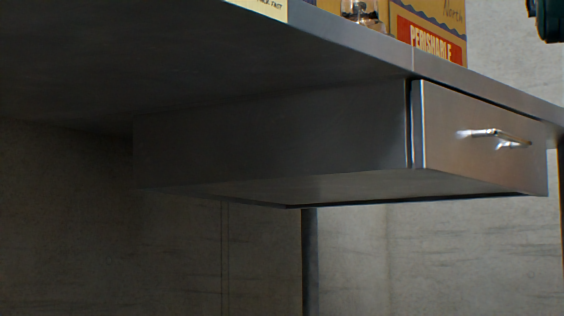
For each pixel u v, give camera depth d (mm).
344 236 2919
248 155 1792
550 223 2808
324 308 2807
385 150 1629
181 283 2361
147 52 1474
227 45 1429
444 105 1656
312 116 1720
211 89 1724
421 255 3031
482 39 2987
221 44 1424
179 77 1635
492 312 2881
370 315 2989
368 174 1746
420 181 1836
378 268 3048
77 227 2125
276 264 2653
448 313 2961
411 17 1835
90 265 2144
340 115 1687
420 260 3032
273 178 1756
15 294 1984
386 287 3074
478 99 1783
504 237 2883
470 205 2955
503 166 1813
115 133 2185
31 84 1701
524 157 1890
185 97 1794
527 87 2889
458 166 1675
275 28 1338
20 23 1328
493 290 2886
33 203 2040
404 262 3063
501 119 1825
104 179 2199
